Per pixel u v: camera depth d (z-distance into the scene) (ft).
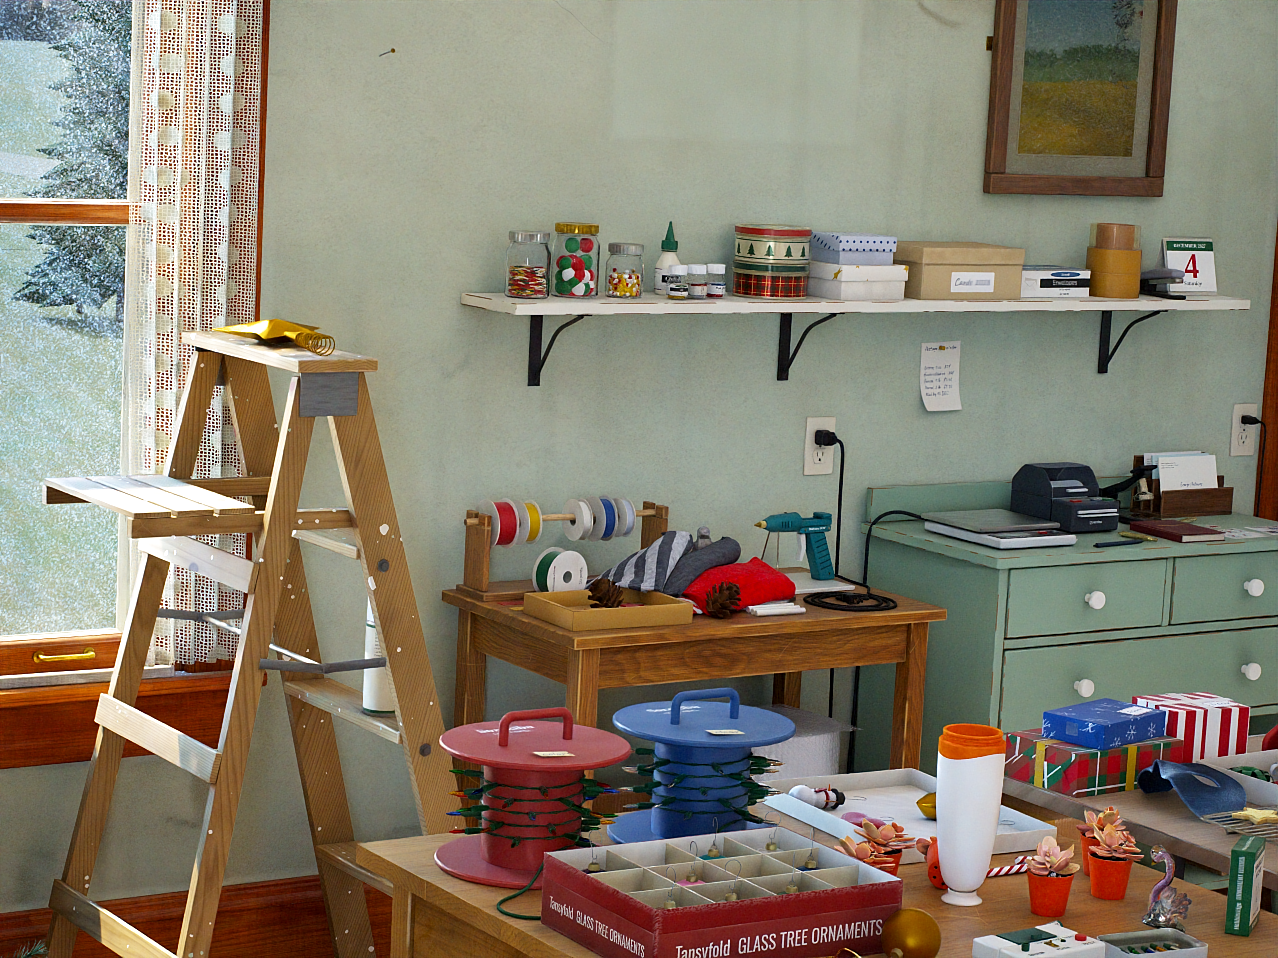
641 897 10.568
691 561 17.425
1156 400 20.590
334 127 16.812
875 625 17.470
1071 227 19.933
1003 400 19.829
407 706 15.537
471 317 17.486
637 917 10.403
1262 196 20.859
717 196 18.319
